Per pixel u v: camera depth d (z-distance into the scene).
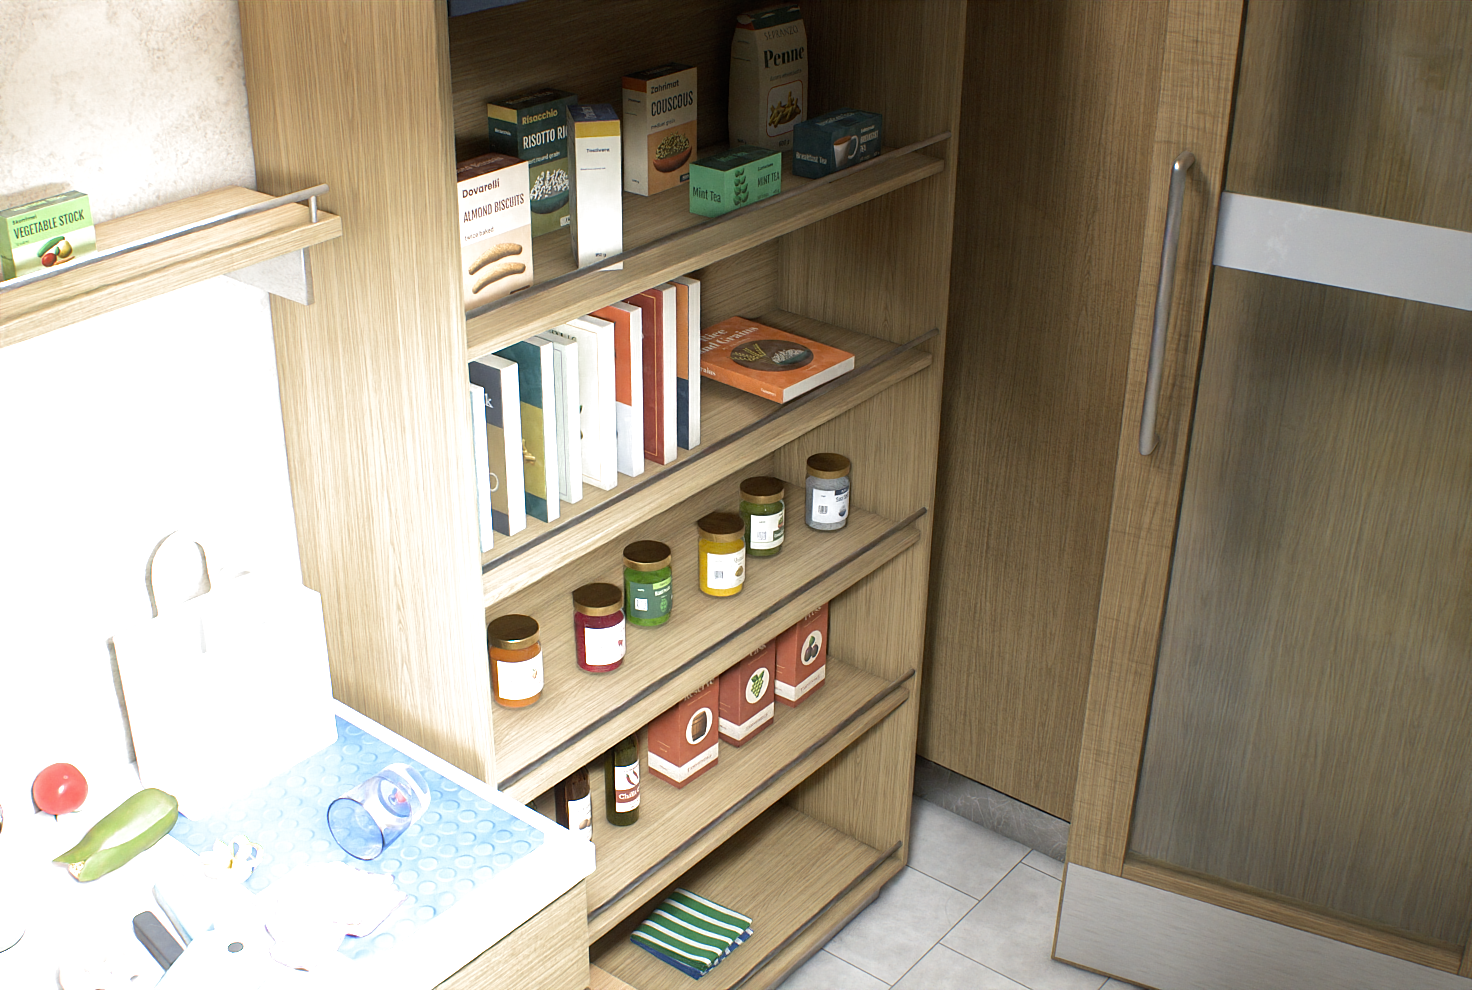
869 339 2.770
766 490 2.739
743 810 2.703
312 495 2.148
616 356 2.258
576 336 2.213
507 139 2.163
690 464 2.277
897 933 3.175
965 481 3.174
